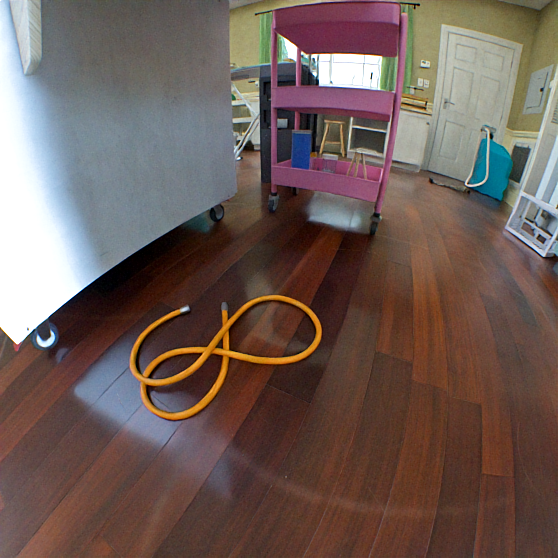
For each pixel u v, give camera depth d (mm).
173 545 148
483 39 1039
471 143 1955
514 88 1187
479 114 1672
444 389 318
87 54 200
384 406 311
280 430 291
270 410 317
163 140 454
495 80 1286
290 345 416
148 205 490
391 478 219
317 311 485
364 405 316
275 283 561
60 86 195
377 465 238
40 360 336
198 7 310
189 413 297
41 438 213
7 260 223
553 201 779
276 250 684
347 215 922
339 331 441
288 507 202
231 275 586
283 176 769
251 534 172
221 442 274
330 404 322
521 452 183
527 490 131
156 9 240
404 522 164
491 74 1266
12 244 226
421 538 140
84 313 462
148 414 296
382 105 482
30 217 246
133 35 245
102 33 195
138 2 201
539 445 176
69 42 160
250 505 204
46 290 307
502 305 475
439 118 2001
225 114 601
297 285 555
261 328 449
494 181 1691
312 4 349
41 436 216
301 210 951
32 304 282
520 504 121
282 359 379
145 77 329
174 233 791
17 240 233
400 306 492
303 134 705
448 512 157
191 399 326
